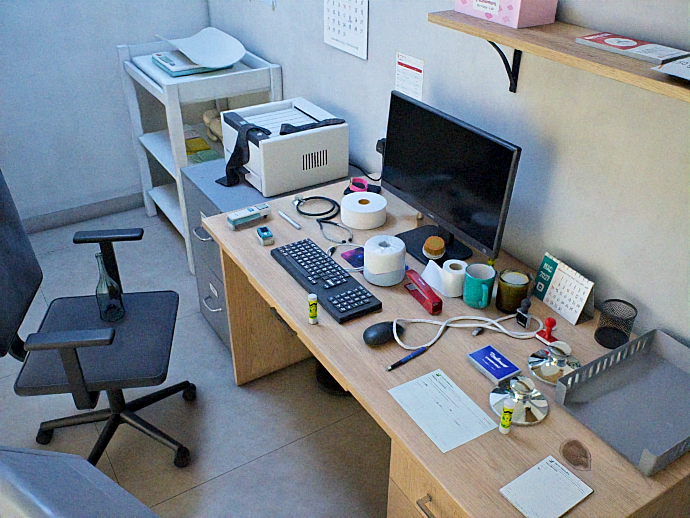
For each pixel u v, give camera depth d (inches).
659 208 59.26
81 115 134.00
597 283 67.99
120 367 76.88
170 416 94.87
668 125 56.23
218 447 90.02
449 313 68.07
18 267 78.43
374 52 90.54
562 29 59.76
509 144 64.10
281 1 109.37
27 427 92.89
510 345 63.73
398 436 53.80
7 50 121.53
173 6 133.90
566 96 64.62
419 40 81.52
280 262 75.31
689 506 58.13
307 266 73.71
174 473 86.23
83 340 68.34
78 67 129.49
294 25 107.87
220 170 100.73
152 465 87.32
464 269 69.91
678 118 55.28
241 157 94.53
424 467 51.27
